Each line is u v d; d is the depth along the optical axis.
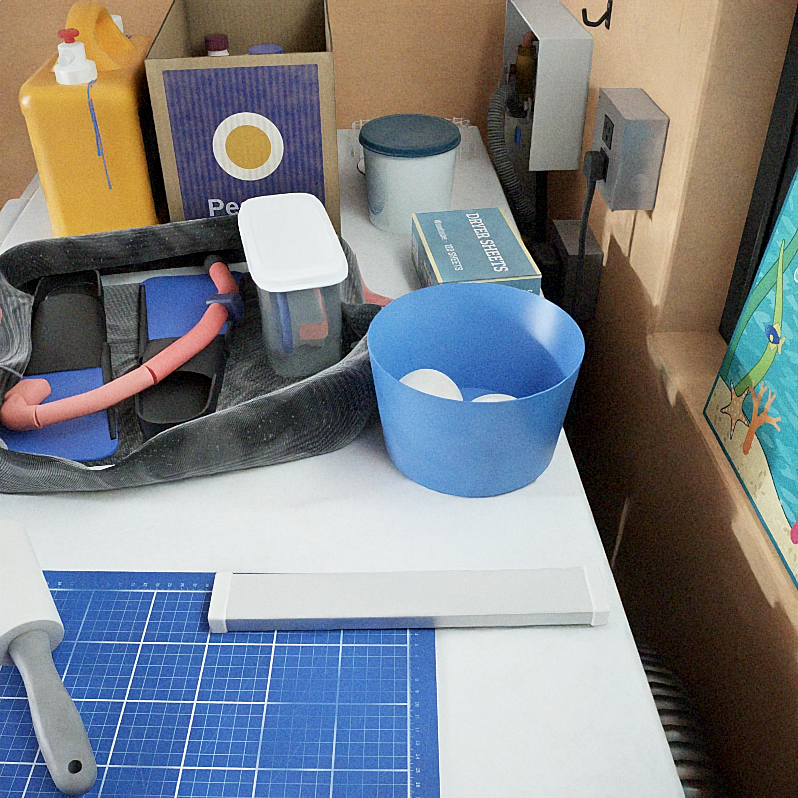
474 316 0.858
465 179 1.325
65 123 1.021
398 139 1.120
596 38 1.159
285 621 0.647
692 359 0.964
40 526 0.748
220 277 1.001
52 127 1.023
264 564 0.713
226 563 0.714
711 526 0.852
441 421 0.713
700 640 0.889
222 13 1.295
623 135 0.918
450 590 0.664
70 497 0.776
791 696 0.697
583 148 1.253
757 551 0.752
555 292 1.237
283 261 0.860
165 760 0.572
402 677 0.624
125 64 1.070
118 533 0.741
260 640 0.650
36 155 1.052
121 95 1.010
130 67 1.059
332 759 0.573
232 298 0.928
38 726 0.564
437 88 1.576
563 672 0.629
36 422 0.806
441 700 0.611
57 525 0.749
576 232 1.226
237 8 1.293
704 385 0.925
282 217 0.938
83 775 0.544
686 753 0.771
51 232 1.195
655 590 1.024
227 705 0.606
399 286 1.069
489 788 0.559
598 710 0.603
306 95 1.013
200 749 0.579
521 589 0.664
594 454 1.269
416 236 1.069
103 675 0.625
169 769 0.567
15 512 0.761
